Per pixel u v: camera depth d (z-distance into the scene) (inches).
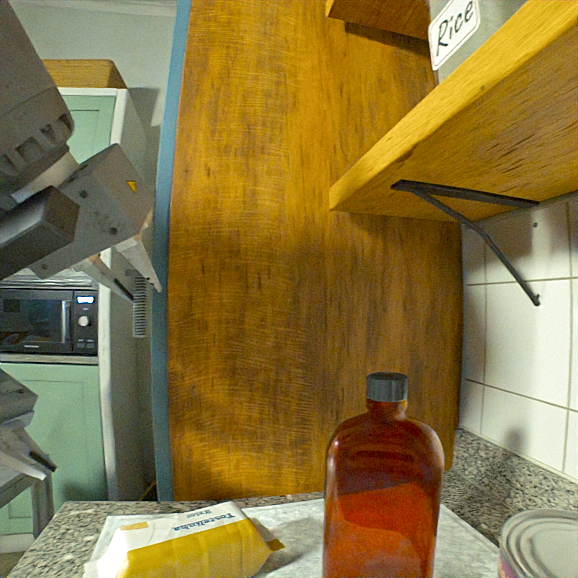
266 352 19.34
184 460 18.15
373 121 21.25
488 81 7.21
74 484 54.26
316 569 12.21
